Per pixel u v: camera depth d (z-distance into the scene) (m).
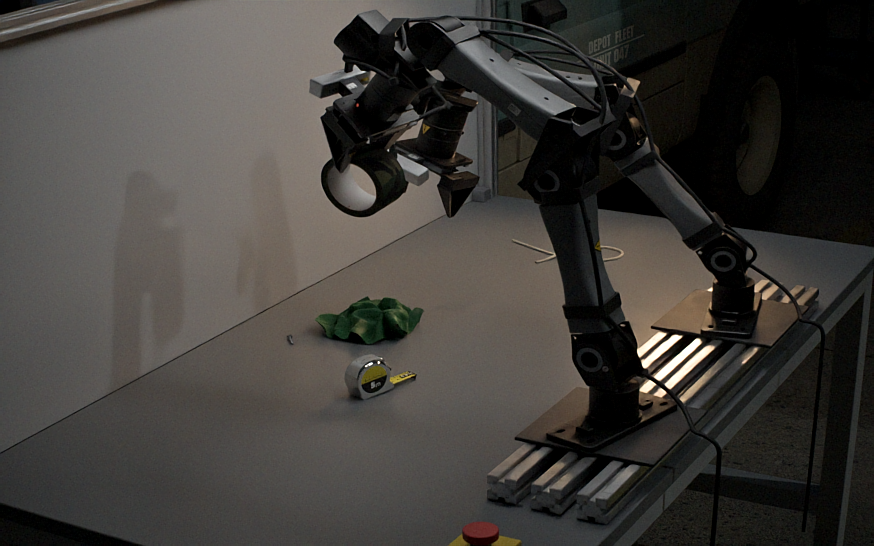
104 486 2.076
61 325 2.241
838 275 2.812
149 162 2.348
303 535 1.949
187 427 2.250
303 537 1.944
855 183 5.951
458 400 2.329
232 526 1.971
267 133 2.599
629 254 2.936
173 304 2.464
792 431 3.907
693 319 2.503
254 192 2.599
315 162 2.740
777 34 5.889
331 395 2.352
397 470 2.116
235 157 2.534
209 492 2.059
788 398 4.096
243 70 2.508
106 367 2.347
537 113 2.002
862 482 3.633
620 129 2.391
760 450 3.810
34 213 2.149
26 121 2.099
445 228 3.097
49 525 1.997
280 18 2.567
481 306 2.693
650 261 2.897
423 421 2.262
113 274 2.323
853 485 3.620
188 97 2.399
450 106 2.434
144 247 2.375
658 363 2.377
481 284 2.795
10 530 2.056
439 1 3.004
